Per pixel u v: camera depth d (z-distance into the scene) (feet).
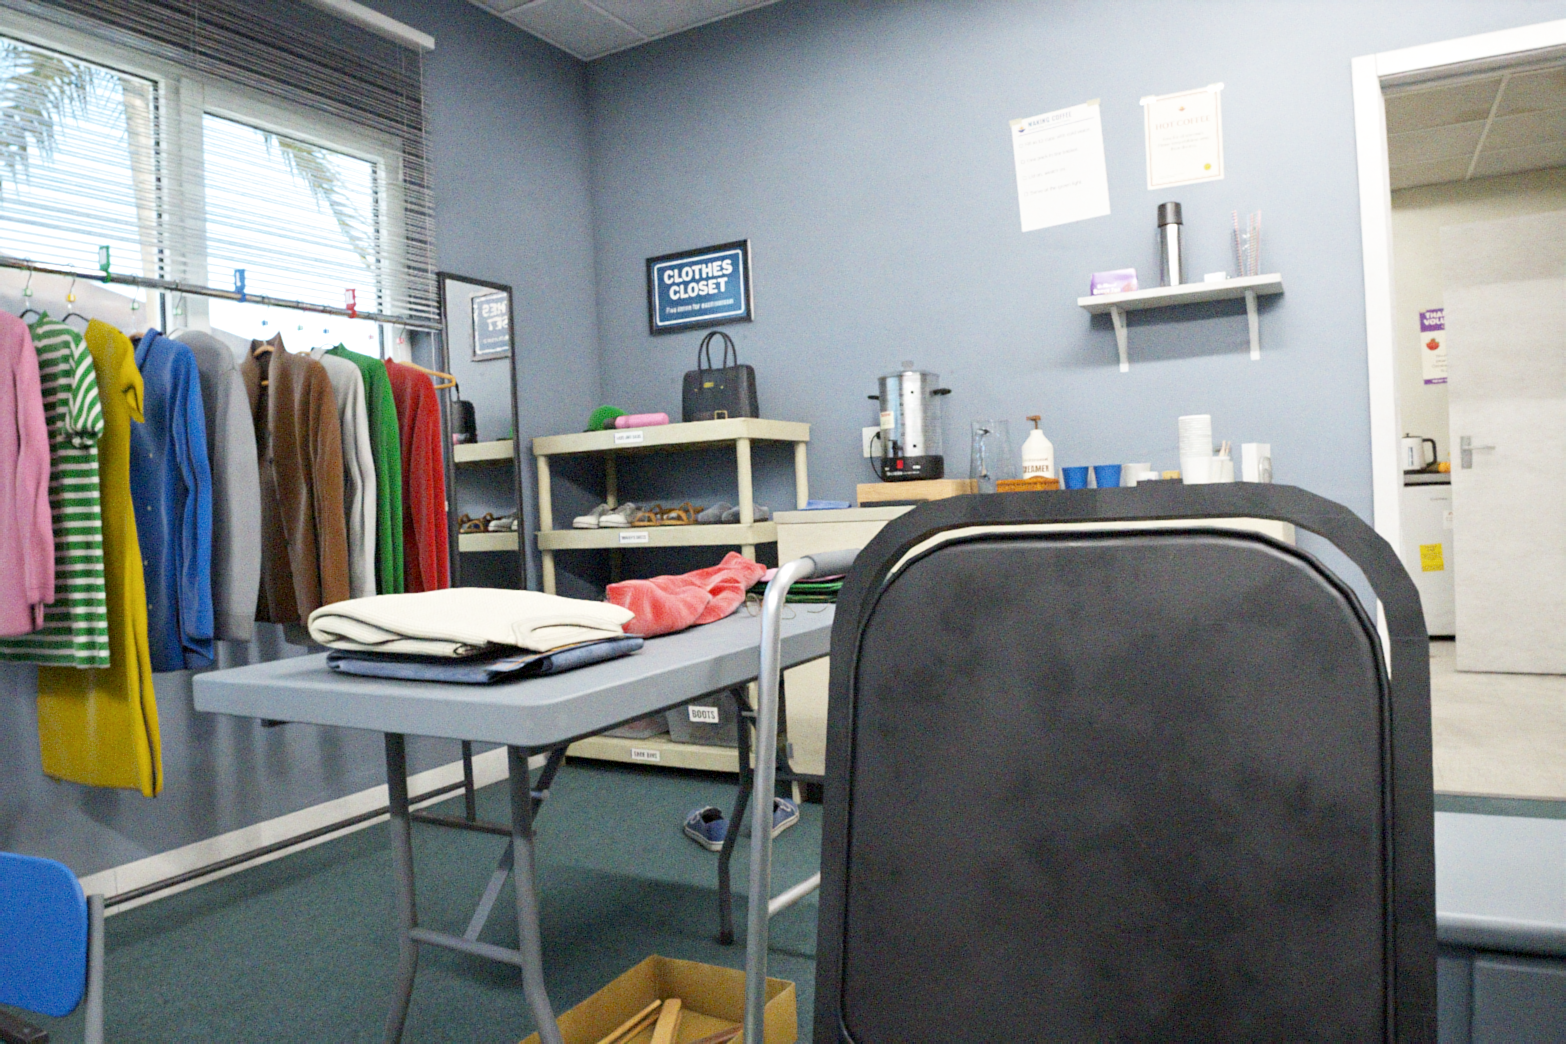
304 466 8.026
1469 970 2.637
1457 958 2.649
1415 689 1.798
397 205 11.089
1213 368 10.171
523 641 3.843
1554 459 14.474
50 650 6.681
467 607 4.301
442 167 11.450
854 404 12.045
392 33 10.665
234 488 7.243
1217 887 1.863
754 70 12.478
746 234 12.631
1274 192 9.825
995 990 2.016
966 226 11.310
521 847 4.121
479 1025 6.123
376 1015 6.282
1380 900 1.743
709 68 12.779
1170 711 1.953
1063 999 1.954
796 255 12.318
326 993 6.599
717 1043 5.634
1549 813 8.765
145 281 7.410
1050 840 2.017
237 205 9.112
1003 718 2.100
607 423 11.956
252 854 8.025
